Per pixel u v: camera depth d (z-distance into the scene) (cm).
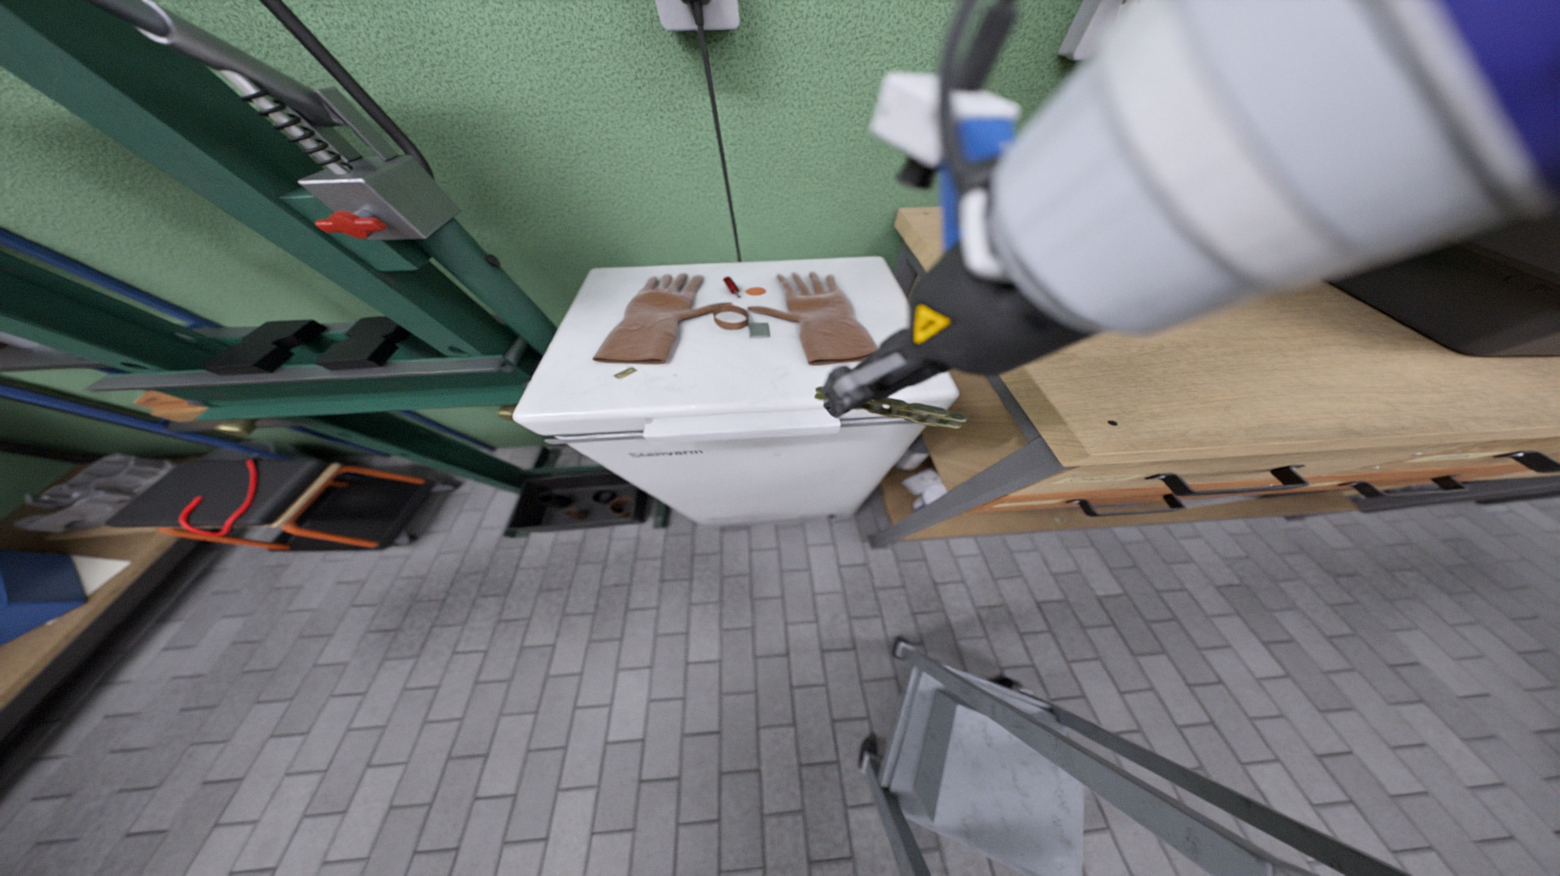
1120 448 26.0
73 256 55.0
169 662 90.9
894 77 10.3
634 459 50.3
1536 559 102.7
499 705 84.4
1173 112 5.7
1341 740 78.6
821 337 41.9
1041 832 50.5
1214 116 5.5
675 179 50.3
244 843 71.1
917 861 45.5
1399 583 99.1
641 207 53.7
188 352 52.2
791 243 61.0
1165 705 83.0
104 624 86.3
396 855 69.7
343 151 30.3
